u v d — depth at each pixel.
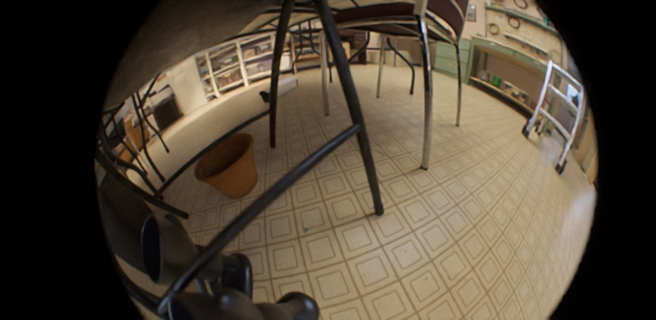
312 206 0.357
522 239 0.200
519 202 0.285
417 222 0.309
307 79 1.583
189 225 0.290
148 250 0.056
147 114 1.030
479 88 1.803
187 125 1.112
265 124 0.720
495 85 1.365
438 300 0.178
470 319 0.123
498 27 0.828
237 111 0.998
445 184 0.381
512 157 0.451
